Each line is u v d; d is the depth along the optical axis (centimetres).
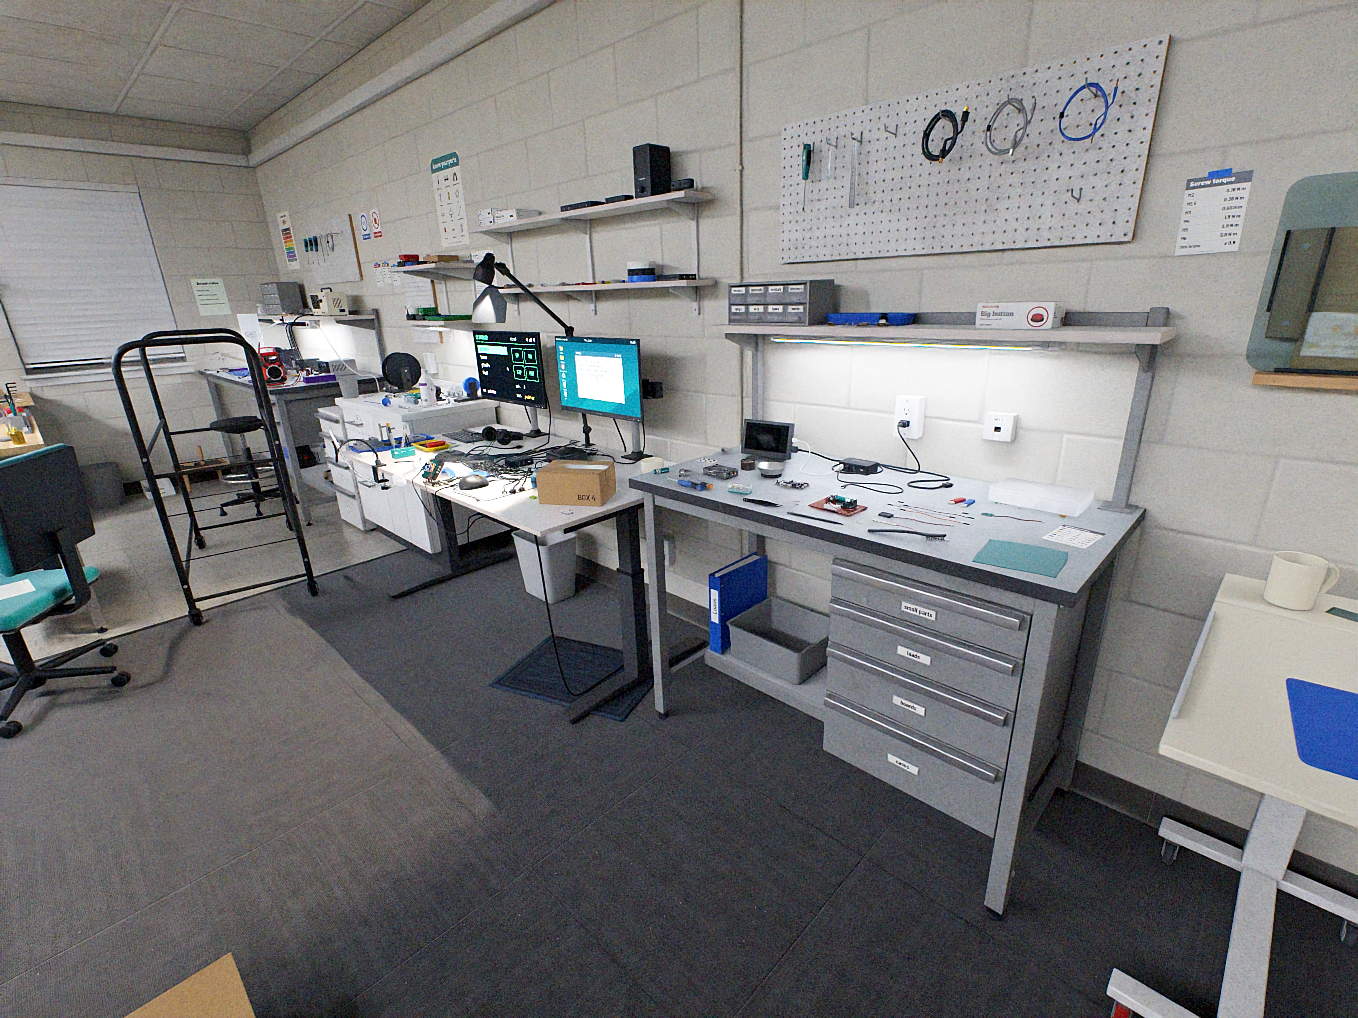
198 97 422.6
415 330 390.6
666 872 161.6
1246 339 133.0
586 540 325.0
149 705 236.8
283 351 501.5
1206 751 88.8
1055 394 160.2
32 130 428.7
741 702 226.8
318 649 271.0
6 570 211.3
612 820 178.1
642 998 133.0
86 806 189.6
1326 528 132.0
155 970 142.0
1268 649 112.2
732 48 197.0
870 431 198.3
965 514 152.9
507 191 294.5
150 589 334.4
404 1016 131.2
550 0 241.9
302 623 293.5
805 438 215.8
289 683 247.5
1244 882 143.5
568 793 188.2
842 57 174.9
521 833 174.8
